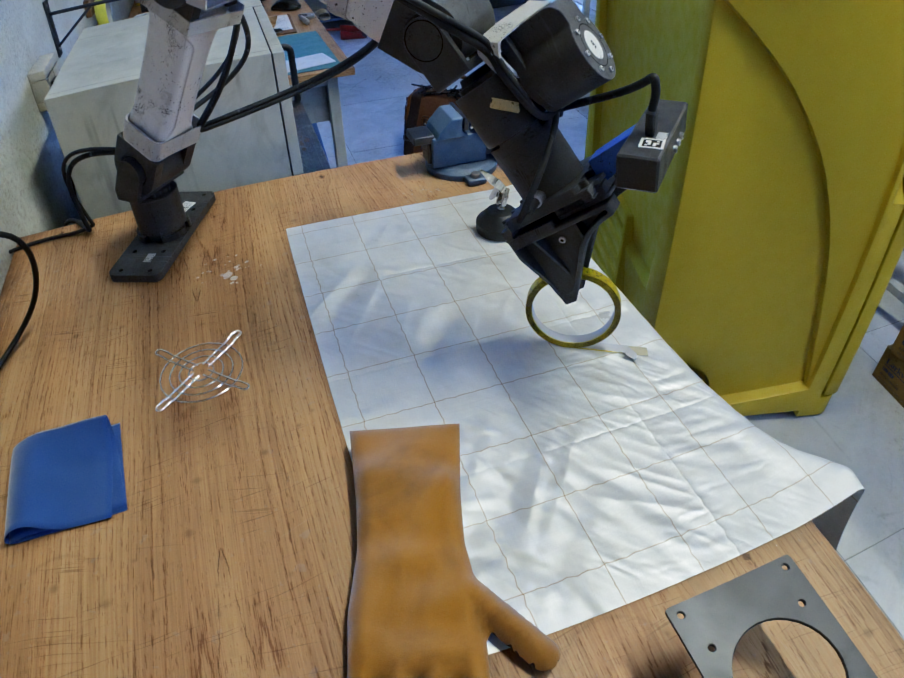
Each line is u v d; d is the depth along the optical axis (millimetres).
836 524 545
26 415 577
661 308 1414
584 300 691
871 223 1264
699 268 1345
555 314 674
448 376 609
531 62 451
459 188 879
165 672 402
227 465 535
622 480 517
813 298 1422
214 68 883
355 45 4138
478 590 426
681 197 1226
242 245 785
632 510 496
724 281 1373
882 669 387
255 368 622
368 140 2979
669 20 1220
